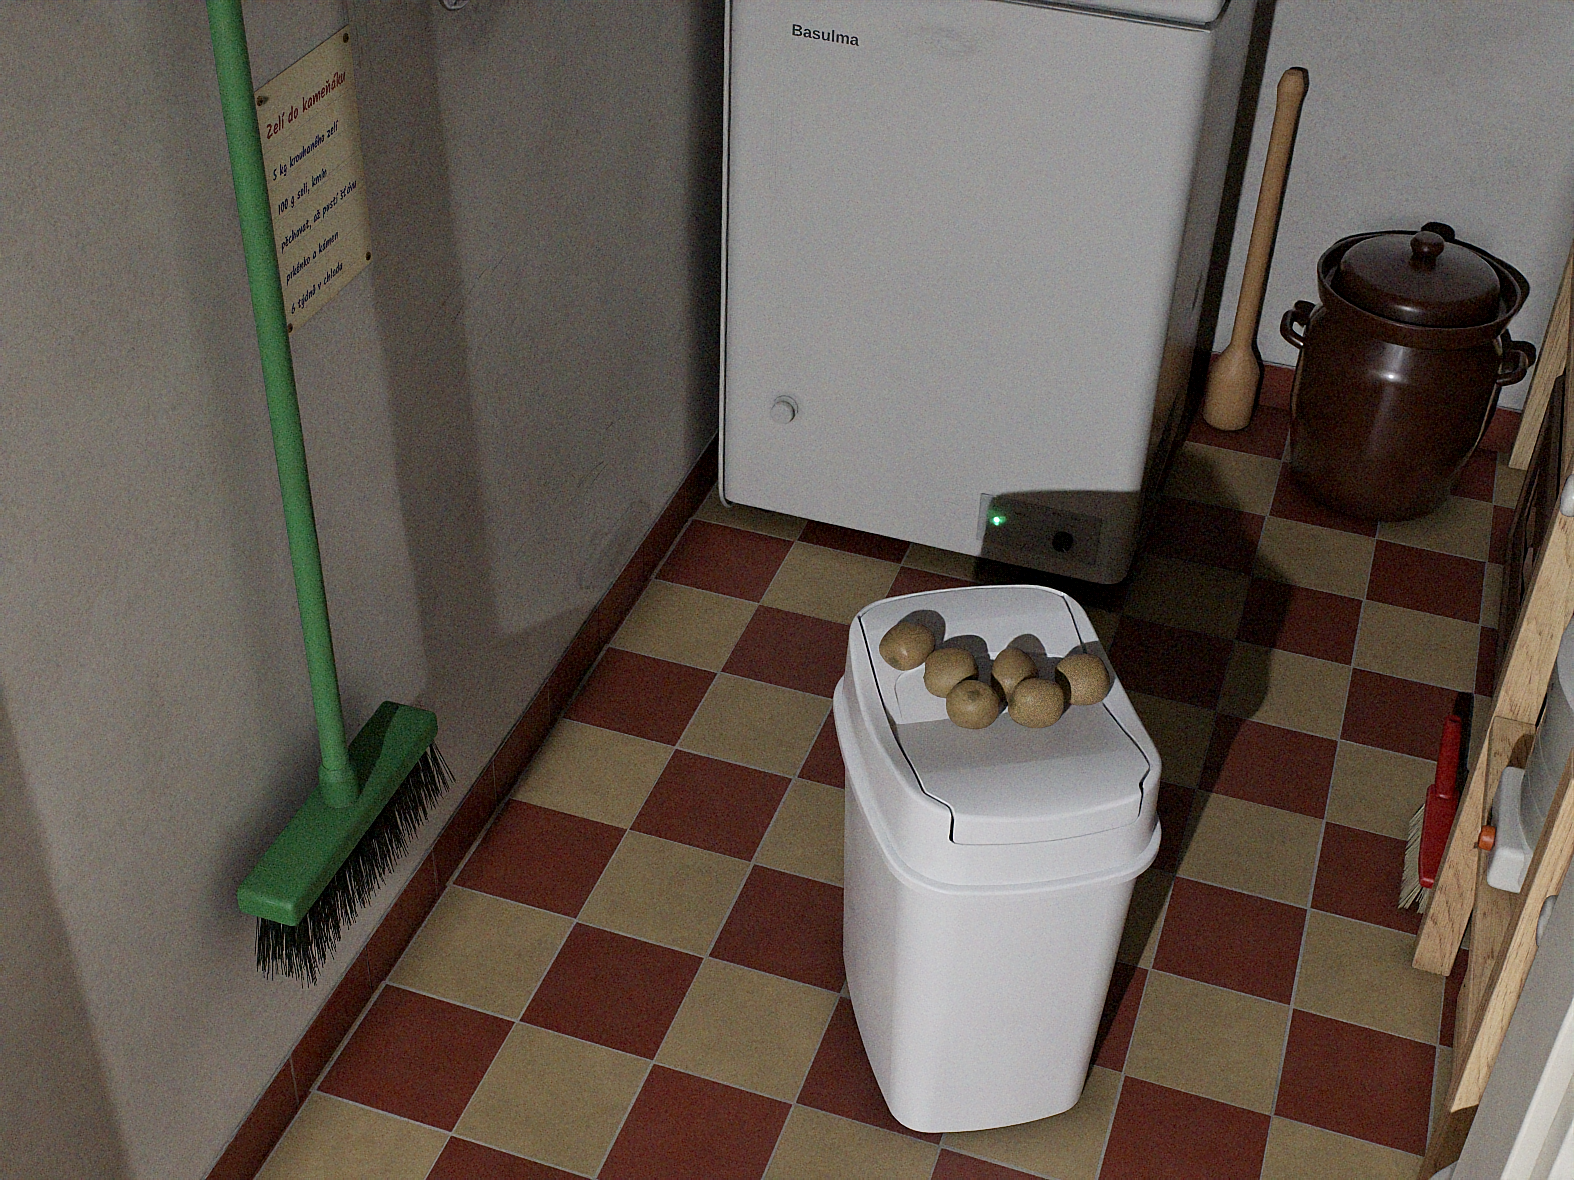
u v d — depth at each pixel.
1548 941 0.794
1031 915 1.773
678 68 2.356
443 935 2.155
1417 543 2.793
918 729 1.813
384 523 1.874
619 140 2.228
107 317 1.386
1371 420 2.715
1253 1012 2.107
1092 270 2.385
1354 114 2.773
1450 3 2.648
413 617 1.983
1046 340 2.459
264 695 1.724
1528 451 2.930
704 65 2.440
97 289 1.368
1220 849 2.299
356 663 1.883
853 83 2.347
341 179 1.651
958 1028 1.865
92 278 1.360
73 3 1.277
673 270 2.499
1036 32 2.241
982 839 1.704
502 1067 2.017
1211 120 2.359
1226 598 2.678
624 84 2.205
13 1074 1.483
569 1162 1.930
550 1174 1.918
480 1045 2.039
